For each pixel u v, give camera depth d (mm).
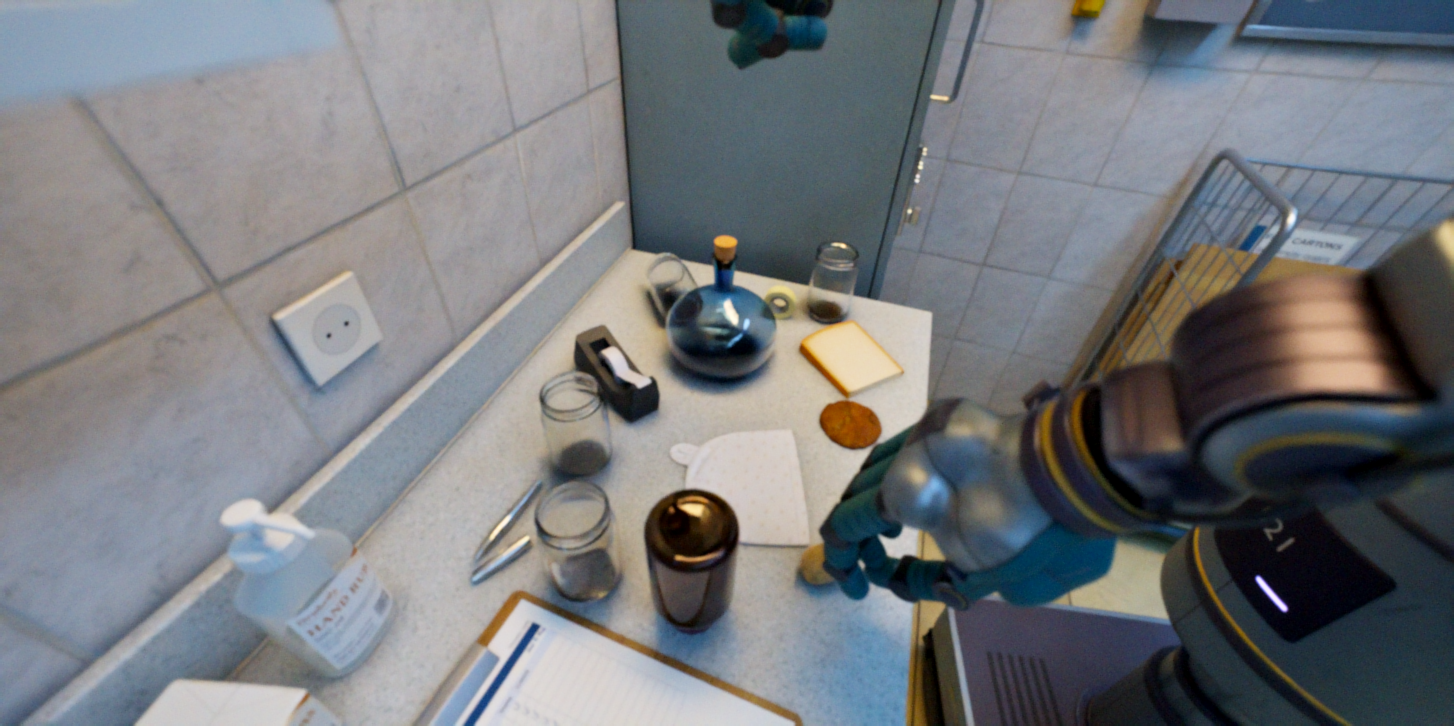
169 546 457
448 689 495
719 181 1042
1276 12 1229
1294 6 1218
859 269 1076
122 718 438
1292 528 629
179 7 149
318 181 500
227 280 450
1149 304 1630
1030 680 1142
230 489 490
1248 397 217
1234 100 1351
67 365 377
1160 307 1617
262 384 494
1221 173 1446
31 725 397
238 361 470
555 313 903
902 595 514
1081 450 290
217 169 426
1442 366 189
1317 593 606
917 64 834
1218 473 243
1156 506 270
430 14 572
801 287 1054
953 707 1143
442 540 620
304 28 177
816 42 480
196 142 411
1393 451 201
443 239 661
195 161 413
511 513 638
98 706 422
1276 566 644
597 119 933
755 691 526
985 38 1402
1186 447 246
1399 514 540
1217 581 718
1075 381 1886
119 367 400
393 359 629
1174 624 780
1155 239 1586
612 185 1039
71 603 410
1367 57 1253
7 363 353
